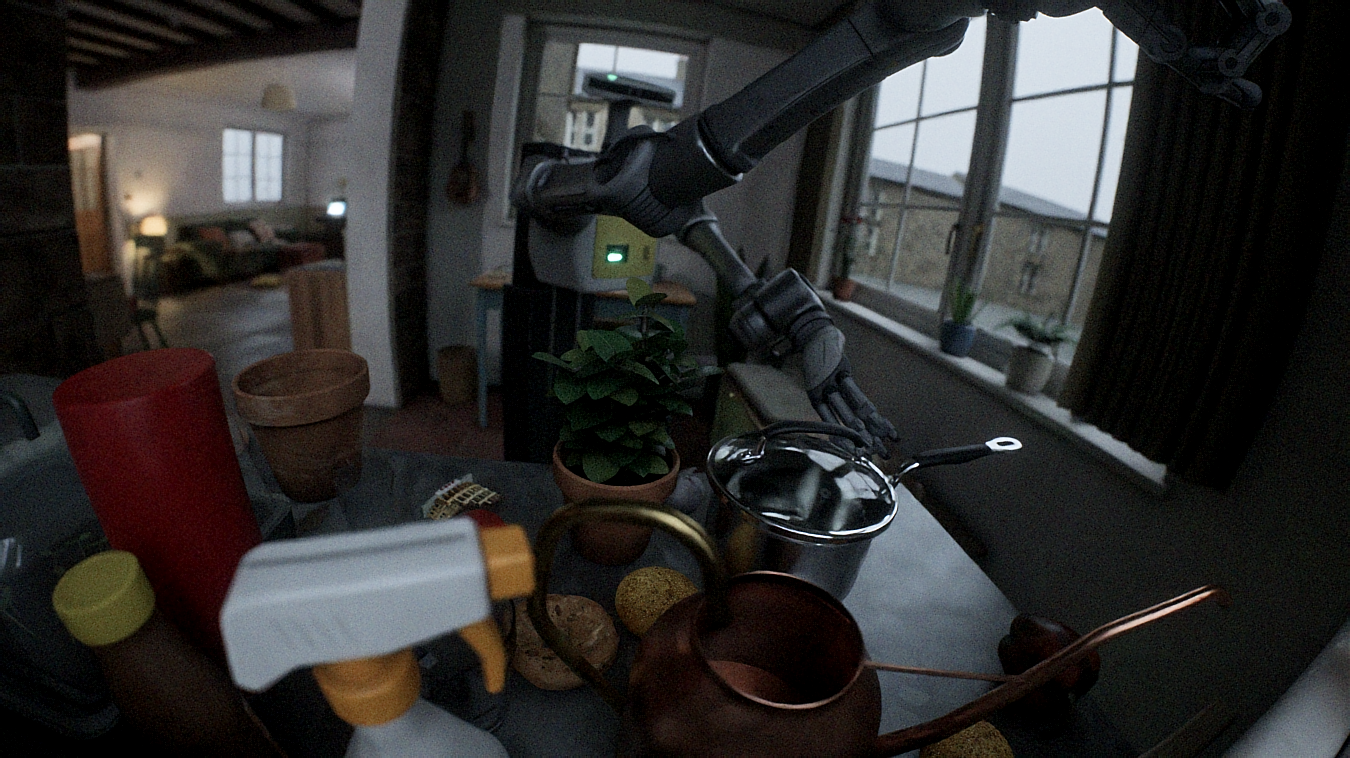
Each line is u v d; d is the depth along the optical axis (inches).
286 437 14.19
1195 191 17.89
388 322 83.00
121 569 3.75
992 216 49.41
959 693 11.42
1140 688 20.44
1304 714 2.57
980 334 51.26
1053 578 31.26
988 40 44.67
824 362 21.24
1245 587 15.36
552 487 20.49
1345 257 11.05
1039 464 35.09
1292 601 12.42
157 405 4.82
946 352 50.82
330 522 15.30
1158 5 5.72
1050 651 10.06
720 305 92.92
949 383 49.06
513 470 21.28
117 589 3.46
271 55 107.68
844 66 12.10
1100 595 26.22
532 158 29.03
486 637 4.89
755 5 80.57
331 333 85.71
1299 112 10.87
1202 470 18.08
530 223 37.04
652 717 6.97
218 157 179.80
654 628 8.83
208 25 86.83
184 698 3.94
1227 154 15.52
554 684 10.71
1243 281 15.50
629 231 38.21
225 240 180.12
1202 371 18.71
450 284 98.80
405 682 4.46
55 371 17.73
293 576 3.60
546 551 8.12
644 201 18.09
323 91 191.36
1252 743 2.57
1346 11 7.94
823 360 21.38
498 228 95.82
